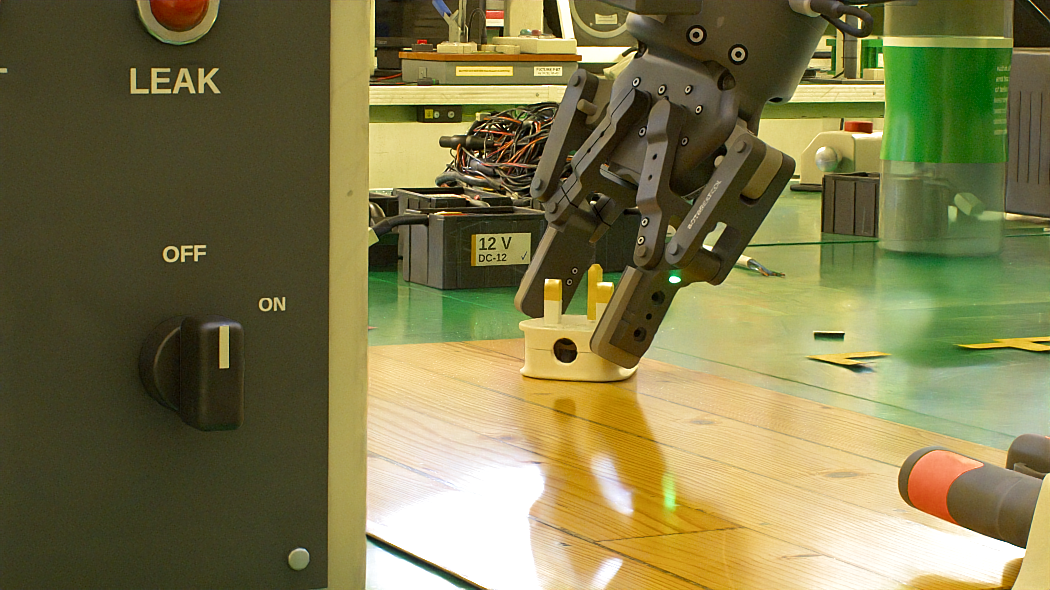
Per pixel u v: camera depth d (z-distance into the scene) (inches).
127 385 22.86
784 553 28.06
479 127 71.99
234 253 23.18
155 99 22.69
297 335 23.55
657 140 40.34
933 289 55.68
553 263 42.15
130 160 22.65
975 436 36.32
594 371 40.53
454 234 54.28
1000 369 43.14
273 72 23.17
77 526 22.79
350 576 24.11
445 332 47.00
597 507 30.49
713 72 40.21
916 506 28.20
